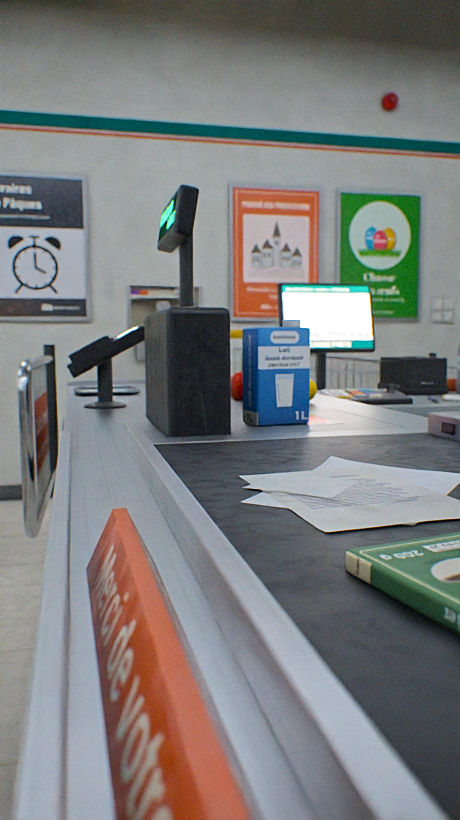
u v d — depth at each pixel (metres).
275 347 1.034
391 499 0.560
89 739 0.226
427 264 4.636
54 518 0.426
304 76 4.286
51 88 3.935
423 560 0.368
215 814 0.140
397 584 0.344
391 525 0.487
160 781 0.169
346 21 4.312
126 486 0.619
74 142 3.999
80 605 0.340
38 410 1.468
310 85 4.302
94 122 4.011
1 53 3.851
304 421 1.068
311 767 0.191
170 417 0.933
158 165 4.130
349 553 0.385
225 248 4.287
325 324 2.072
